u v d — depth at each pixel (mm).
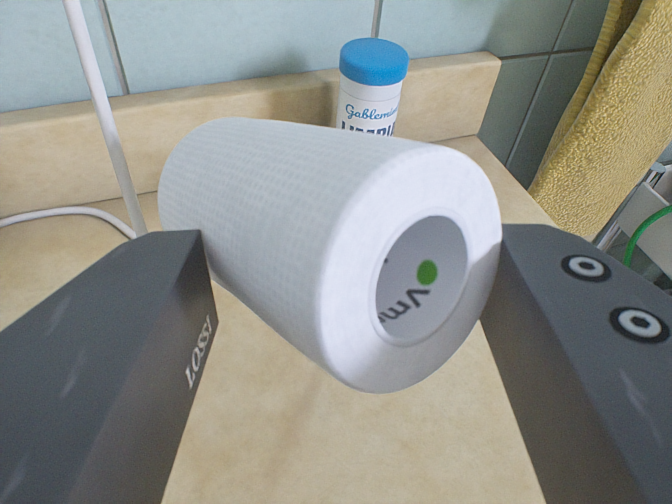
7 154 247
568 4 324
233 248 88
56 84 248
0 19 218
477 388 224
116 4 231
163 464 76
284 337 86
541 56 353
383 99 244
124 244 94
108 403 60
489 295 101
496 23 316
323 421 209
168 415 79
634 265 723
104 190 284
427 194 75
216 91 270
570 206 373
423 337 85
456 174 78
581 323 70
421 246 95
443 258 91
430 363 89
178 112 264
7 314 234
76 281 84
